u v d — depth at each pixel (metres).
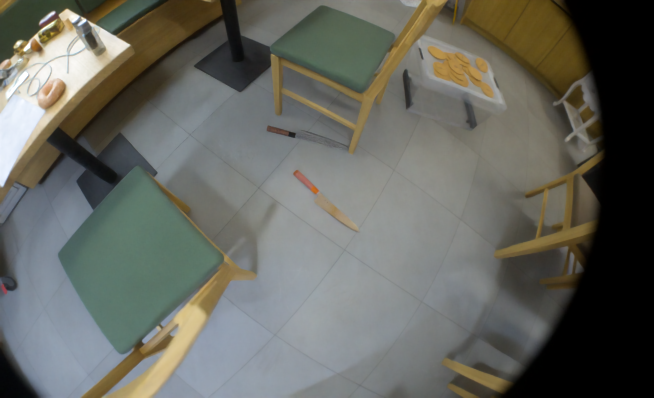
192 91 1.327
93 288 0.485
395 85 1.292
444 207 0.962
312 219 0.989
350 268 0.889
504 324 0.643
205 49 1.492
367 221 0.969
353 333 0.765
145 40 1.234
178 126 1.225
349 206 1.003
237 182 1.076
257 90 1.300
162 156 1.152
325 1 1.734
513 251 0.687
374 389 0.630
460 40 1.541
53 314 0.774
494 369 0.539
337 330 0.777
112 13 1.104
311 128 1.179
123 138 1.199
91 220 0.571
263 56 1.404
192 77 1.378
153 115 1.270
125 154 1.154
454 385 0.535
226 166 1.112
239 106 1.258
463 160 1.060
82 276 0.498
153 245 0.542
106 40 0.492
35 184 1.041
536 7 0.937
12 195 0.991
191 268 0.517
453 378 0.580
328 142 1.133
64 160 1.181
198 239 0.549
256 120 1.214
